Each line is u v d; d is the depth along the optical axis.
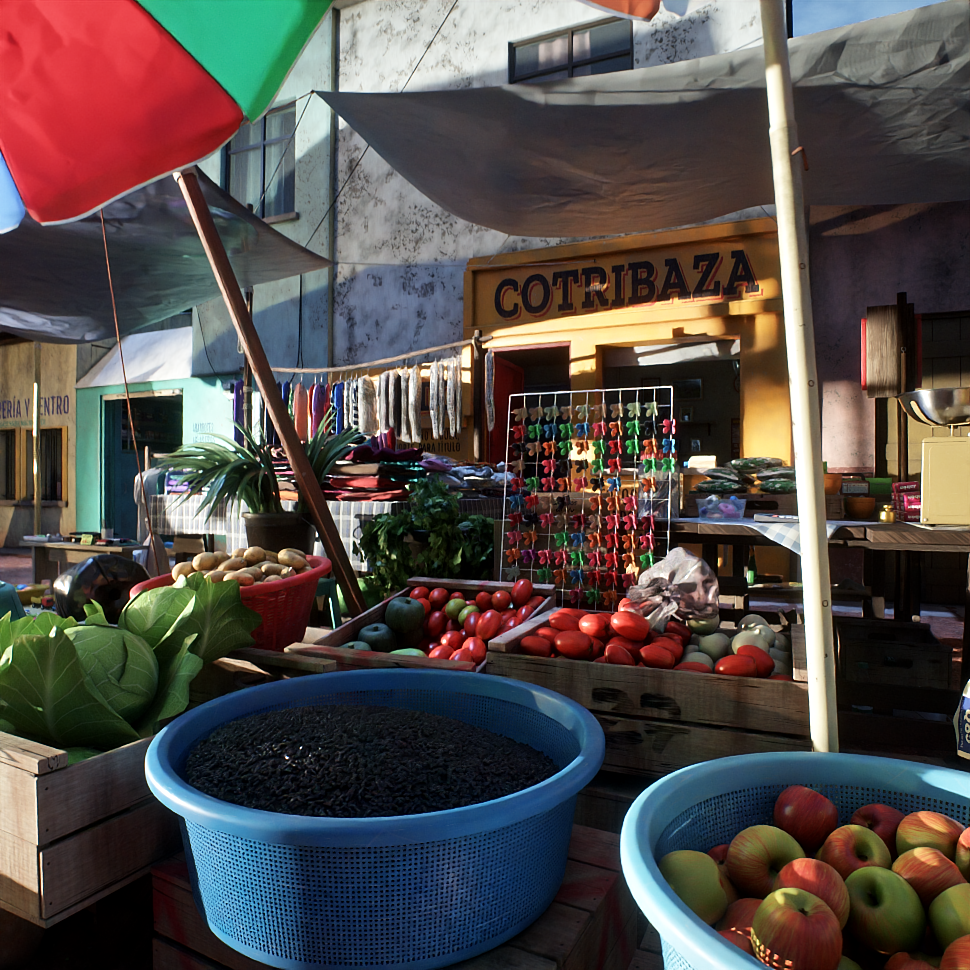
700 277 5.232
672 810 0.813
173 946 1.008
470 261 5.956
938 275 4.616
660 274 5.355
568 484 2.061
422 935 0.780
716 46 5.253
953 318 4.641
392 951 0.831
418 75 6.333
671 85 2.334
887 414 4.813
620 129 2.622
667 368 8.896
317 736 1.005
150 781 0.848
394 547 2.143
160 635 1.364
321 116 6.689
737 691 1.237
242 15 1.629
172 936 1.004
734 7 5.191
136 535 8.517
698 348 5.503
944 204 4.592
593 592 1.981
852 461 4.843
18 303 3.747
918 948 0.648
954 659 3.177
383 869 0.757
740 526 1.815
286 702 1.259
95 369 8.330
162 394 7.626
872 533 1.559
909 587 2.982
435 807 0.865
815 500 0.936
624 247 5.409
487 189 3.433
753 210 5.156
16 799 0.914
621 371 9.142
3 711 1.075
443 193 3.604
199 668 1.207
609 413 9.210
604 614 1.649
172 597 1.412
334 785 0.871
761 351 5.057
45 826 0.895
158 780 0.834
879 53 2.110
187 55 1.736
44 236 2.939
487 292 5.959
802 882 0.637
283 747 0.979
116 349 8.568
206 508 4.434
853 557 4.842
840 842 0.735
